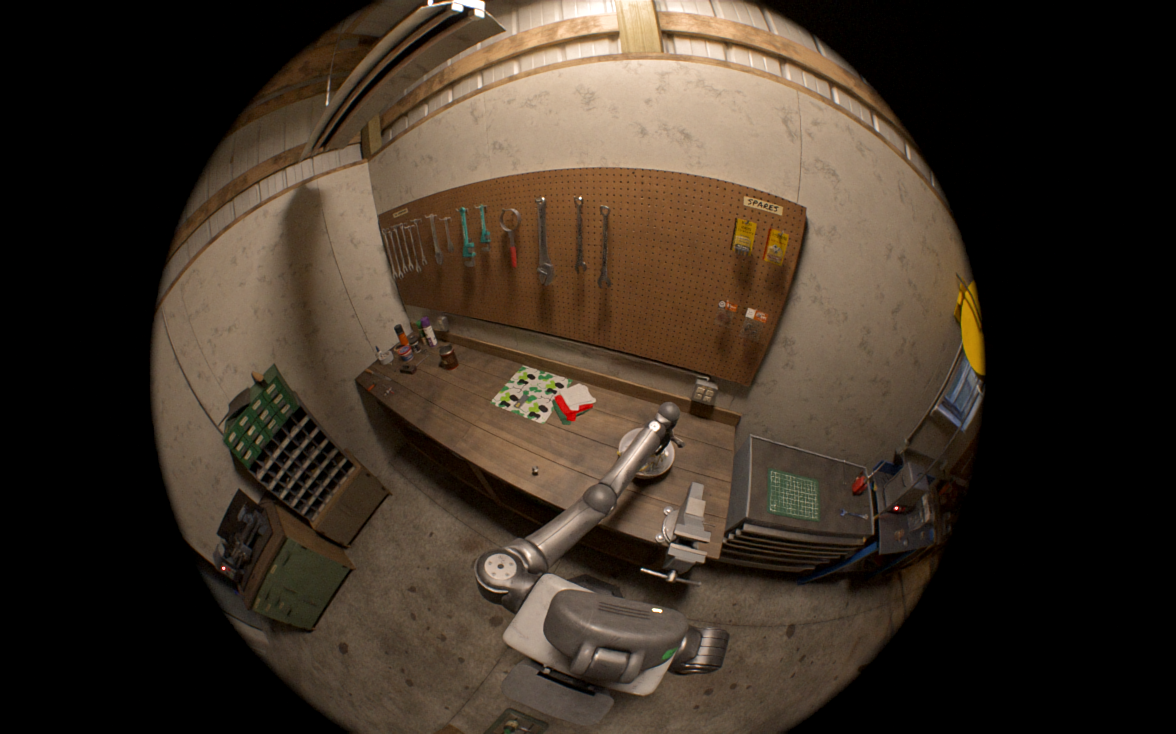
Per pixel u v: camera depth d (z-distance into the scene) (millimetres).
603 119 601
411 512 1702
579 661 153
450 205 1064
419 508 1737
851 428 762
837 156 264
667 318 986
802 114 246
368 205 1247
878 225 293
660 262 858
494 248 1136
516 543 491
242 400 651
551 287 1146
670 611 215
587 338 1239
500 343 1601
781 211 522
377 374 1588
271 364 903
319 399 1322
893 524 386
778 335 798
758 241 631
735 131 442
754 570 1186
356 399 1649
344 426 1564
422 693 532
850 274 485
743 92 317
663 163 638
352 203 1121
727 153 511
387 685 473
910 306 312
